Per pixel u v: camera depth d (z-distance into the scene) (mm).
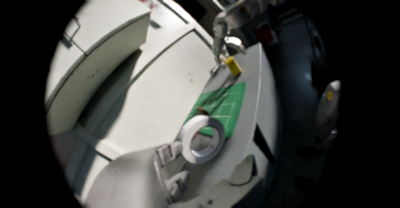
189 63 560
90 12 107
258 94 221
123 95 351
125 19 176
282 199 304
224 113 283
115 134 318
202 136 300
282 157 501
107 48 191
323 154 243
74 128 200
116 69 333
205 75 626
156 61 445
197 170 220
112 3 142
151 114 418
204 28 1374
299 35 821
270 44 1137
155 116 428
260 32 1133
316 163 259
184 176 122
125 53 305
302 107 543
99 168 249
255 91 235
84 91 196
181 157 308
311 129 401
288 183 347
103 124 292
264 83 288
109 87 316
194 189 183
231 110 267
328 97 113
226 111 281
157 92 441
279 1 94
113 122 319
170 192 80
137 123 378
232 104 279
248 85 273
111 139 305
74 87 144
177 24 530
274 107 376
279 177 427
